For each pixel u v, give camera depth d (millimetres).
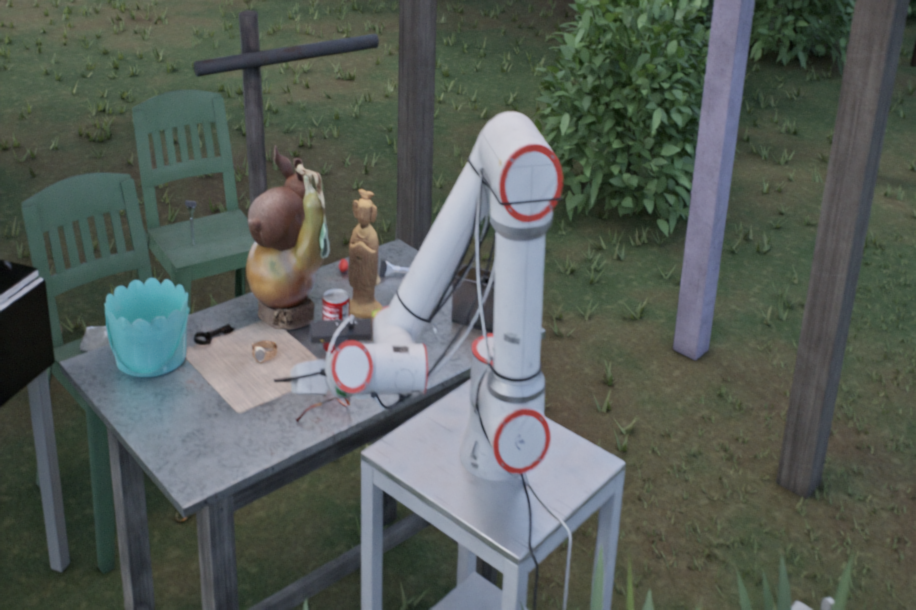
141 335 2330
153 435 2195
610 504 2221
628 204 4961
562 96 5492
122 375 2382
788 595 1846
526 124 1840
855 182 3042
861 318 4478
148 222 3789
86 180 3133
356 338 2062
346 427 2251
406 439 2241
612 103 4987
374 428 2393
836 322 3189
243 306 2677
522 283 1858
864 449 3664
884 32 2882
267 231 2470
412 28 4166
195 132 3871
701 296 4026
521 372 1923
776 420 3793
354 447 2365
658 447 3620
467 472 2154
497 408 1952
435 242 1973
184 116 3845
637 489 3418
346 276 2842
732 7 3649
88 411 2889
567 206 5084
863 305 4580
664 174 5053
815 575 3109
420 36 4167
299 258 2508
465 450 2162
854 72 2967
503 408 1943
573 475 2161
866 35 2919
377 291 2777
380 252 2975
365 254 2596
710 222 3919
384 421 2409
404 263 2923
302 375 1986
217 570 2177
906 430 3775
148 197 3779
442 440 2244
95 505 2952
